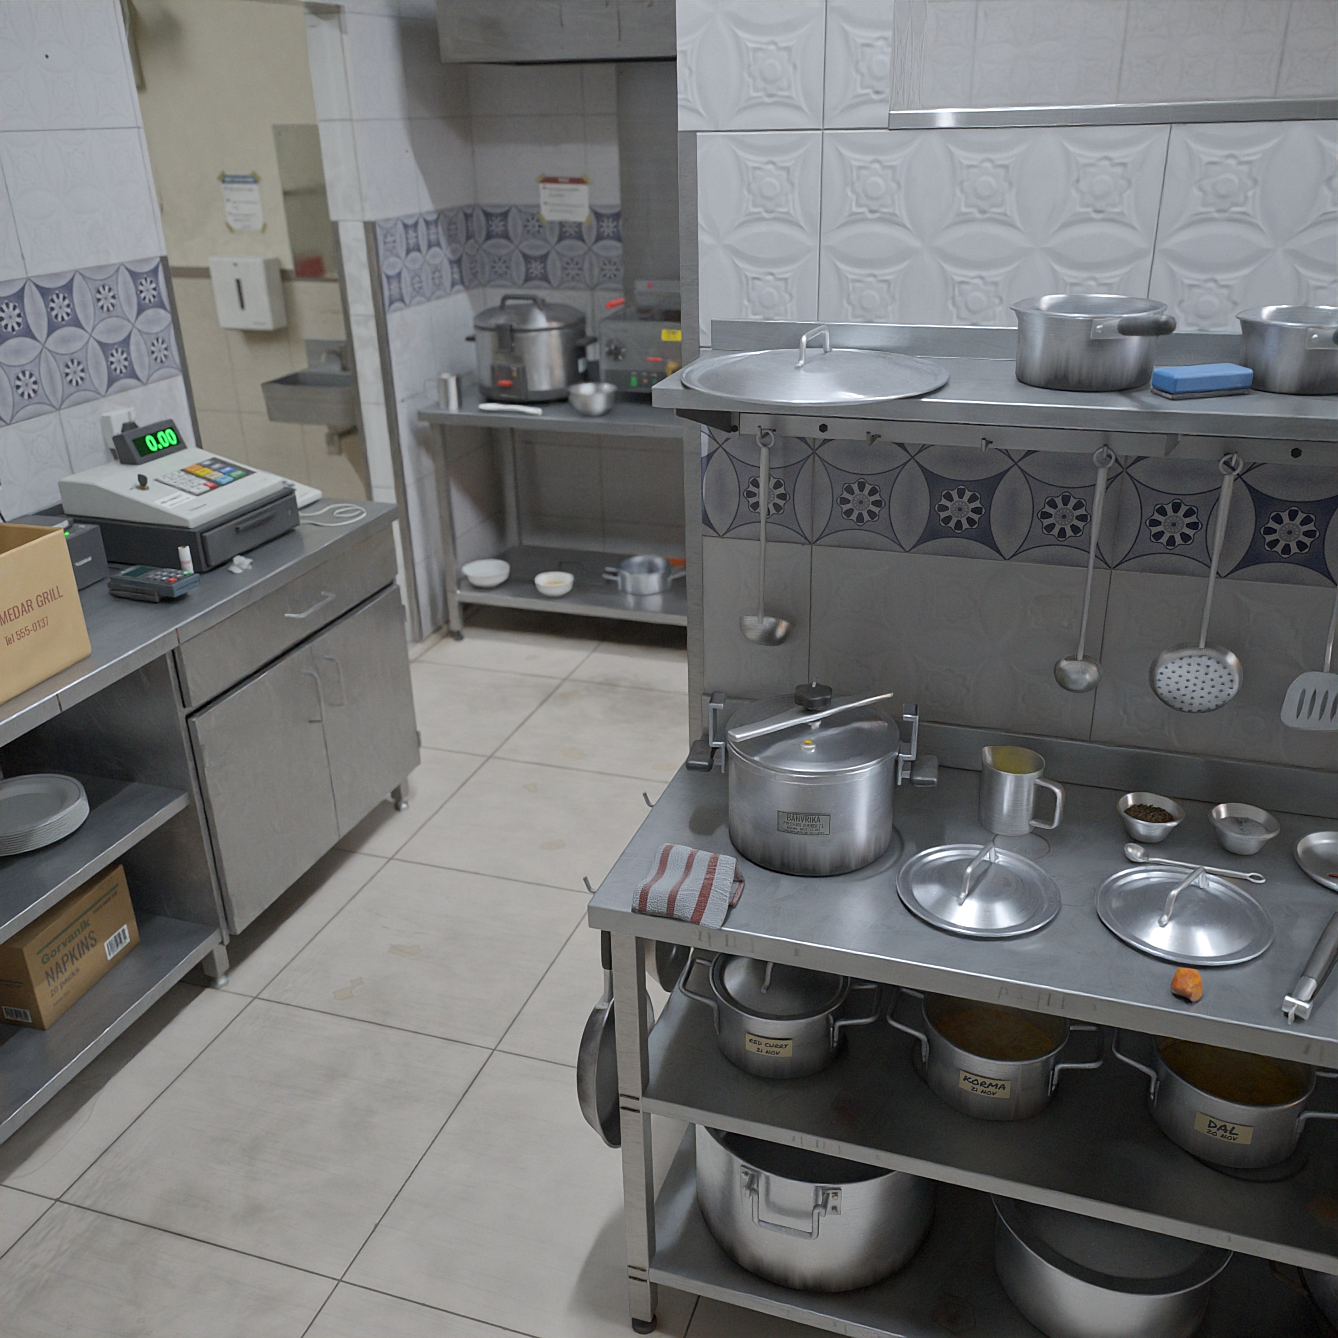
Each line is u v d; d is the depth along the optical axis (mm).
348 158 4082
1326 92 3802
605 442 4987
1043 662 1953
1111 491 1819
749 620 1994
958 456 1868
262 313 5119
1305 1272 1919
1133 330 1421
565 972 2937
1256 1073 1816
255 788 2863
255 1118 2538
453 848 3438
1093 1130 1795
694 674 2156
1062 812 1811
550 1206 2319
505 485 5058
